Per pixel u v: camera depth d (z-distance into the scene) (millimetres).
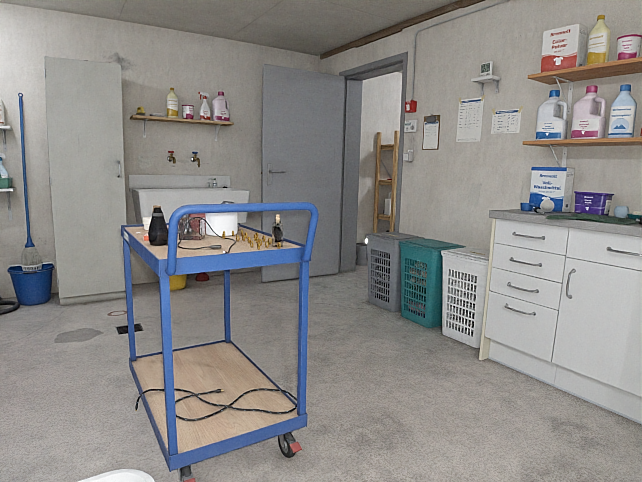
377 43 3657
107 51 3406
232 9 3174
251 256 1305
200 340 2604
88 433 1634
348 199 4390
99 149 3100
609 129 2006
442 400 1971
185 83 3786
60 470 1415
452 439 1672
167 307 1192
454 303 2787
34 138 3227
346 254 4487
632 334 1727
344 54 4073
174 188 3788
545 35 2236
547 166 2459
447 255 2678
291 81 3801
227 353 2030
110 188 3183
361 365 2325
